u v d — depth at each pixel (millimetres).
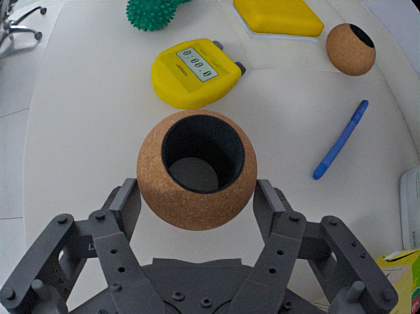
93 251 91
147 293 51
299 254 96
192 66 176
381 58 262
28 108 986
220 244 153
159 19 185
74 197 147
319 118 207
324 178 185
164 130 114
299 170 183
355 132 212
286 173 180
